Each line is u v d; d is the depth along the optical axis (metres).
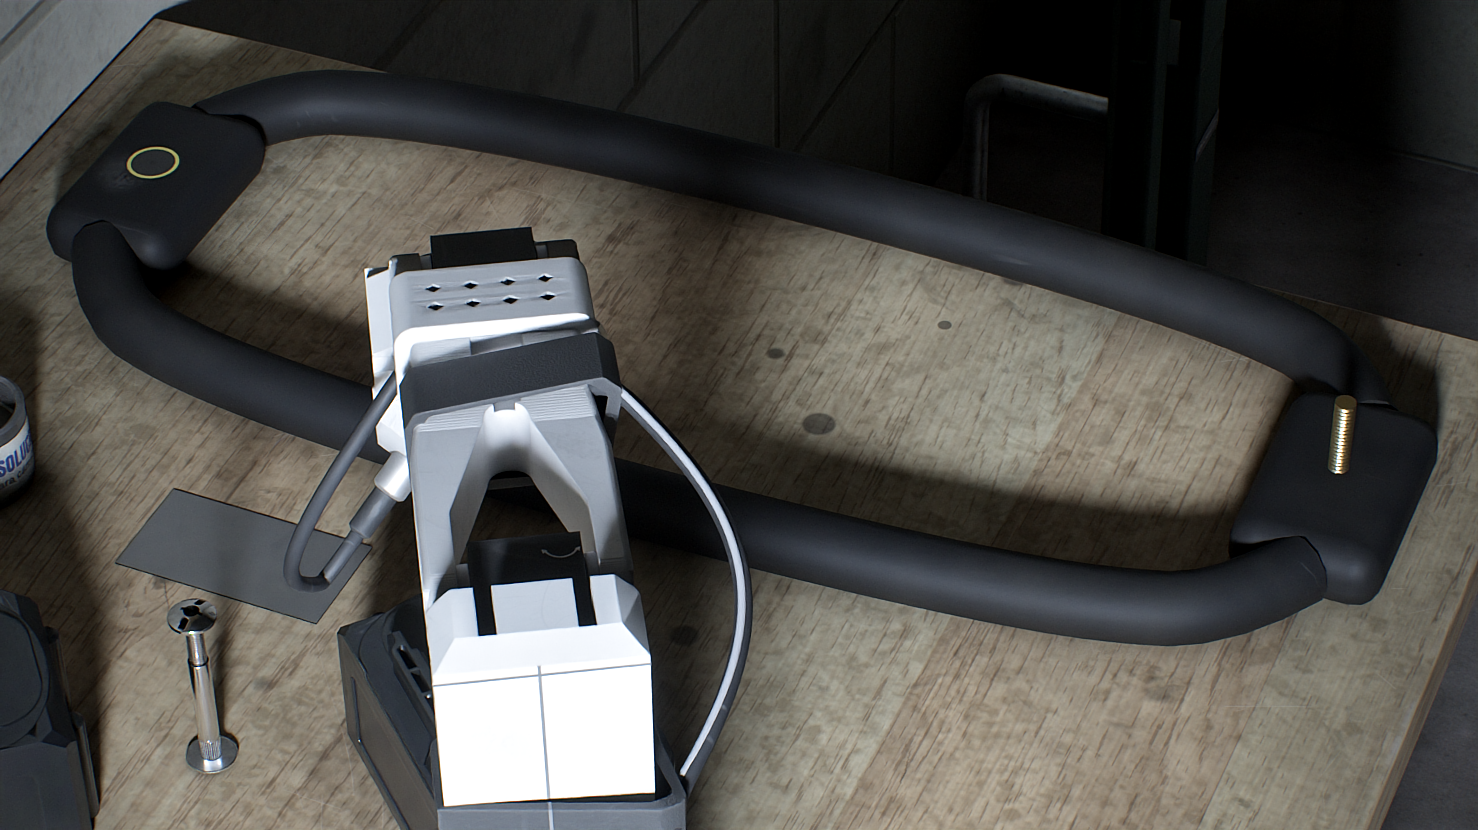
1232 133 2.815
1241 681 1.302
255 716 1.295
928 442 1.398
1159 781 1.266
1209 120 2.302
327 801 1.264
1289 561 1.310
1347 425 1.328
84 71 1.576
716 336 1.446
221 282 1.475
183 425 1.411
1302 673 1.304
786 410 1.413
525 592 0.940
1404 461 1.349
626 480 1.347
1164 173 2.303
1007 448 1.395
